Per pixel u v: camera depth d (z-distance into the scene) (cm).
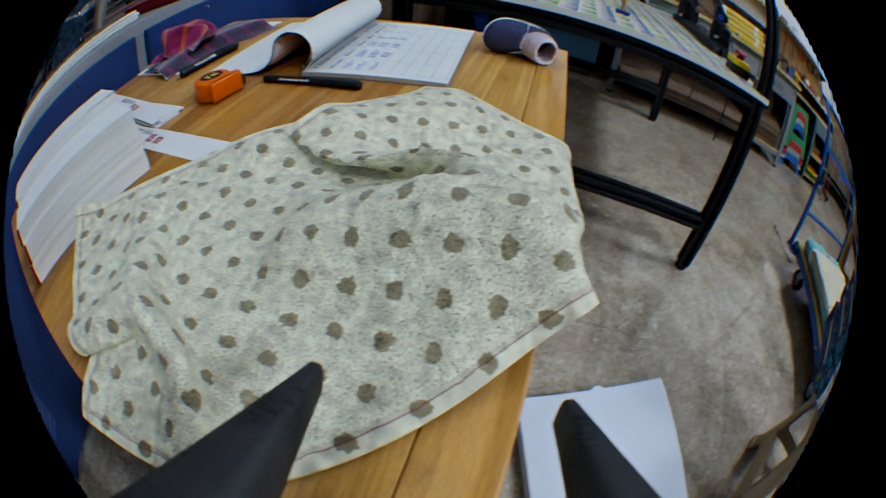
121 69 53.9
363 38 59.0
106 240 24.9
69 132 24.4
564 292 19.5
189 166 32.5
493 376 19.5
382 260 22.3
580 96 214.7
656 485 64.0
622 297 110.0
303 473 15.8
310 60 46.7
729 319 103.8
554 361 94.5
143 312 17.3
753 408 78.2
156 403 16.7
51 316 18.8
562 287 19.6
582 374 91.8
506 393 20.2
